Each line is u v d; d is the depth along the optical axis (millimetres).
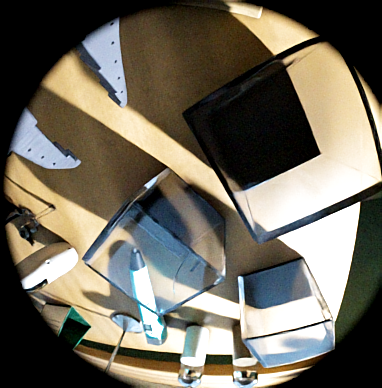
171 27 118
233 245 192
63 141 168
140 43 125
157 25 118
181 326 272
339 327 334
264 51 118
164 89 138
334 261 185
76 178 184
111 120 154
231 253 197
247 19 110
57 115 157
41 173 188
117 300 266
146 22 118
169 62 130
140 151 162
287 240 181
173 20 116
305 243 180
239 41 118
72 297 289
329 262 186
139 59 131
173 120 148
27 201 209
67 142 168
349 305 372
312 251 183
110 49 64
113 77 78
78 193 191
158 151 160
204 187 169
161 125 151
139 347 333
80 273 252
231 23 113
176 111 145
